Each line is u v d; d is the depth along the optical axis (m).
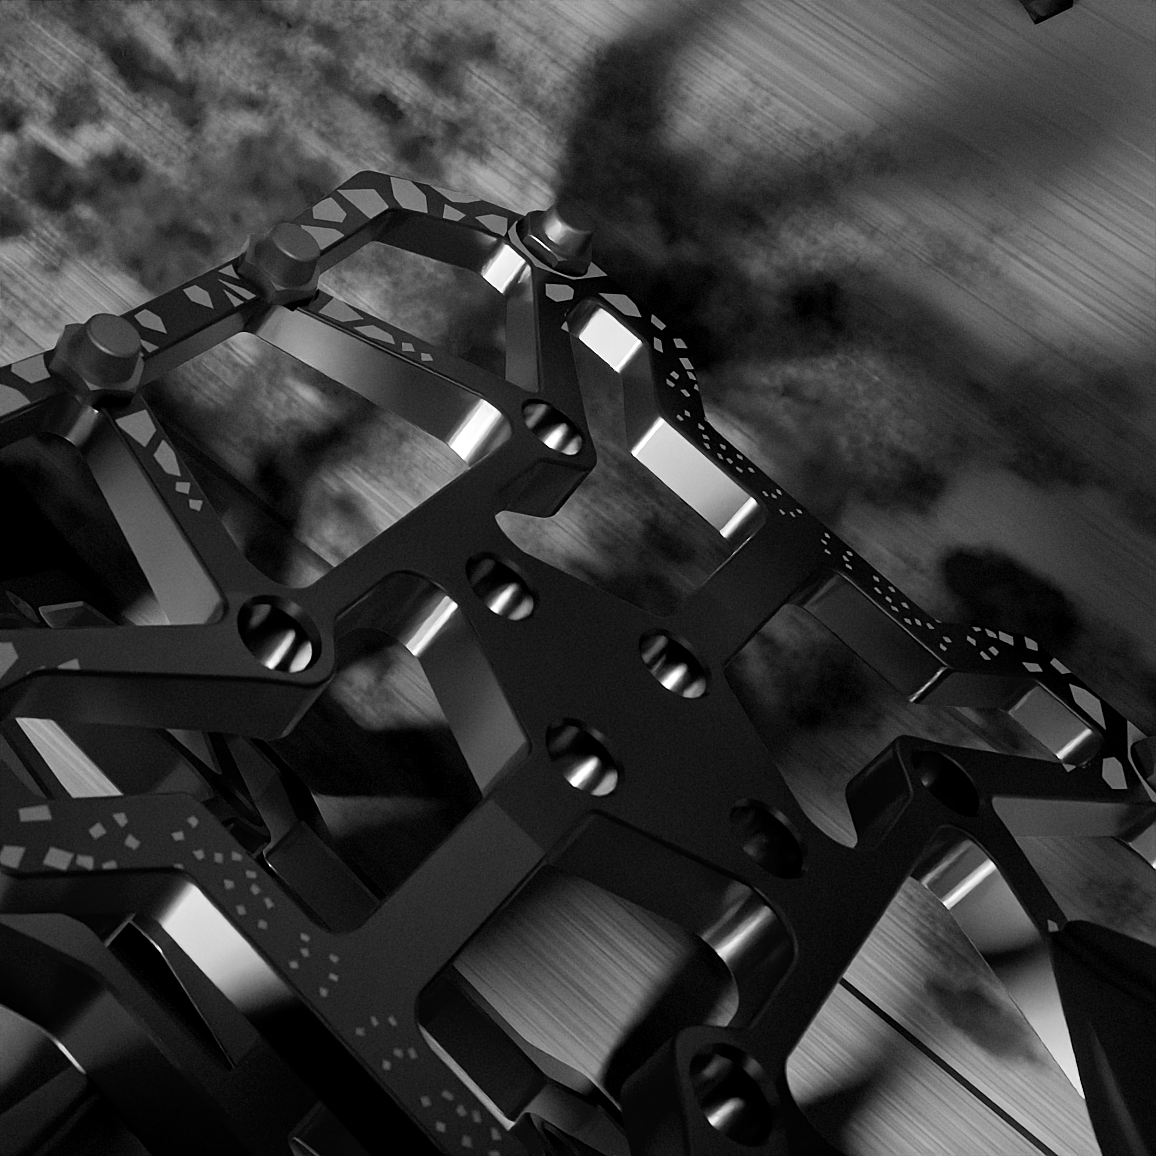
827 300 0.191
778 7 0.192
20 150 0.226
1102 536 0.183
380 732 0.212
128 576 0.224
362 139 0.210
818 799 0.195
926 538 0.189
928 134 0.187
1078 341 0.183
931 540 0.189
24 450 0.228
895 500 0.189
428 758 0.210
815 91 0.191
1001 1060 0.189
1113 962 0.126
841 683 0.192
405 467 0.209
